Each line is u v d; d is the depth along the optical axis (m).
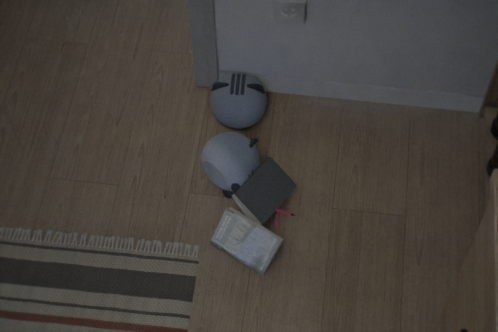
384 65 2.462
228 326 2.238
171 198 2.435
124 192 2.445
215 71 2.555
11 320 2.243
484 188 2.391
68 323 2.238
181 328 2.230
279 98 2.612
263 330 2.232
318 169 2.483
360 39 2.385
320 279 2.306
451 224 2.390
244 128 2.557
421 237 2.369
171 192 2.445
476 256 1.532
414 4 2.249
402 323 2.241
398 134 2.544
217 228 2.336
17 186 2.456
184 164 2.493
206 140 2.535
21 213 2.411
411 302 2.271
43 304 2.265
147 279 2.301
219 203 2.426
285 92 2.619
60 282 2.297
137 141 2.534
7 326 2.234
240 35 2.432
